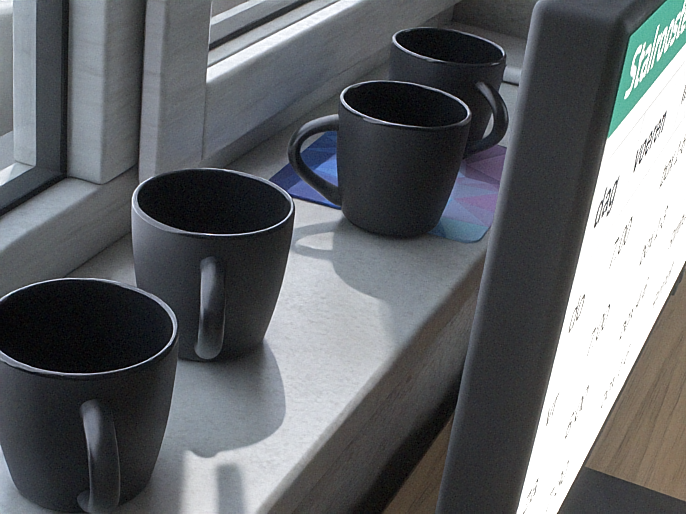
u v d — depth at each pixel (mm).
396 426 978
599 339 619
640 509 928
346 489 906
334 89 1161
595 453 1000
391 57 1031
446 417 1134
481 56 1068
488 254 487
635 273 674
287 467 702
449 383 1099
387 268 902
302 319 831
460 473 545
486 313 498
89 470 583
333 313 842
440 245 941
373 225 929
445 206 944
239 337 765
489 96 1003
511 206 470
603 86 431
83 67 798
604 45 423
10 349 648
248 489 682
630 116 480
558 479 655
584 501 927
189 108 869
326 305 849
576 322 525
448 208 990
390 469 1006
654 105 533
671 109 593
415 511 915
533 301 487
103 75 796
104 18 773
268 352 794
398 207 913
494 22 1397
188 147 888
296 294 857
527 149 455
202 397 746
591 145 445
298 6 1057
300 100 1098
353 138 892
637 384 1092
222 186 788
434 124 952
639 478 980
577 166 451
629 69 442
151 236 722
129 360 675
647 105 513
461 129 890
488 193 1023
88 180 845
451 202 1000
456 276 904
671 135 626
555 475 636
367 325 834
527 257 478
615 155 476
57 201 820
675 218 790
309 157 1040
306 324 826
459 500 553
